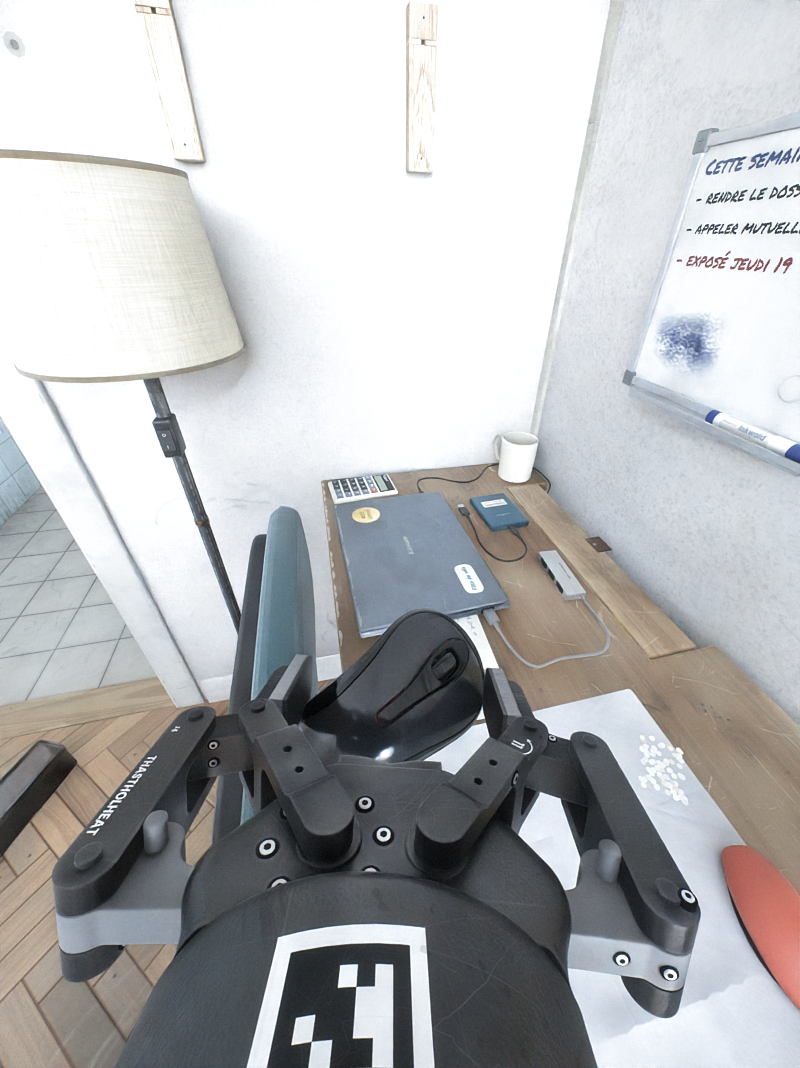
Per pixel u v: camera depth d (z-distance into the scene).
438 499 0.807
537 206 0.723
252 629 0.309
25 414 0.706
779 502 0.469
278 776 0.105
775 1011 0.287
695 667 0.521
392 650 0.172
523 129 0.658
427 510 0.774
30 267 0.401
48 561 1.780
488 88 0.620
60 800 1.036
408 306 0.766
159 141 0.570
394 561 0.651
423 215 0.691
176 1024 0.051
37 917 0.859
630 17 0.579
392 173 0.650
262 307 0.712
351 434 0.884
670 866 0.094
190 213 0.471
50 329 0.427
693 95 0.506
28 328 0.430
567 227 0.754
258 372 0.770
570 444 0.849
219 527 0.937
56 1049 0.721
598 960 0.086
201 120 0.568
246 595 0.339
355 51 0.566
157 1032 0.052
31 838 0.971
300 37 0.547
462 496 0.858
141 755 1.129
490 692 0.172
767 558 0.490
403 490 0.875
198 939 0.062
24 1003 0.763
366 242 0.694
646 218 0.596
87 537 0.859
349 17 0.547
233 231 0.645
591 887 0.095
